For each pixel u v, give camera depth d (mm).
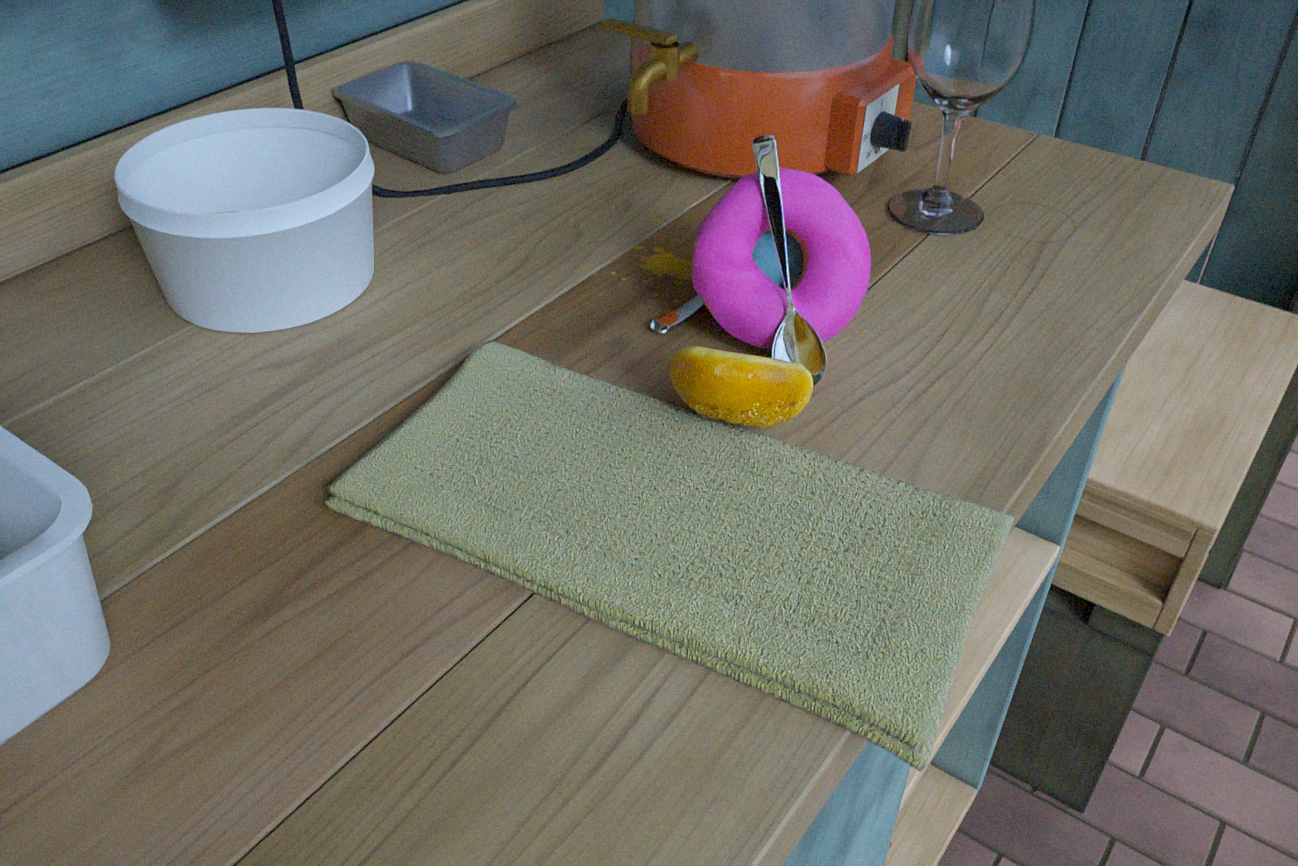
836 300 630
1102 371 645
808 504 539
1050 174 843
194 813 416
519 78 978
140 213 619
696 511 534
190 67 775
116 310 681
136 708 452
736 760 437
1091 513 1160
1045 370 644
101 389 619
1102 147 1510
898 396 623
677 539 519
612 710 455
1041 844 1355
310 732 444
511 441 574
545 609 497
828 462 563
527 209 789
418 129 802
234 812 416
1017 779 1426
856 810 586
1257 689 1542
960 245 757
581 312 686
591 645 481
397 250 742
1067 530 1056
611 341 662
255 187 740
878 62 791
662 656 477
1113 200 811
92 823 412
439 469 554
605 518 530
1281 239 1434
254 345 654
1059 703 1315
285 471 567
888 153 868
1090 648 1245
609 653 478
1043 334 674
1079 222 785
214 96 788
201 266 628
